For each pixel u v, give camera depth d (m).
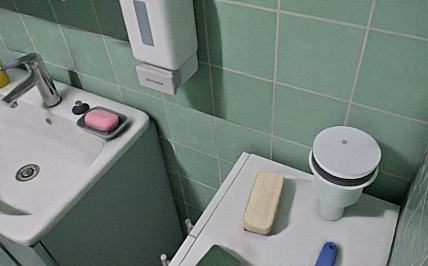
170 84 0.738
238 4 0.666
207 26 0.732
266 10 0.647
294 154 0.850
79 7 0.878
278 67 0.713
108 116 0.951
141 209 1.112
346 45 0.617
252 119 0.842
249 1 0.651
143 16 0.661
